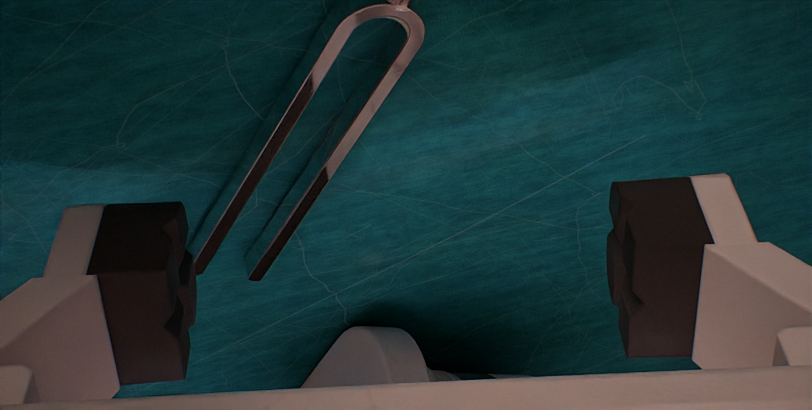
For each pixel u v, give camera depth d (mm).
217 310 301
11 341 147
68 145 247
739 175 300
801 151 298
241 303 301
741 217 162
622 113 273
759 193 308
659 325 165
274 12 230
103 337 162
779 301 149
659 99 272
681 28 256
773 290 149
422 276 307
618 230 170
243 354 319
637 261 159
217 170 261
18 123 240
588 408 122
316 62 234
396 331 312
